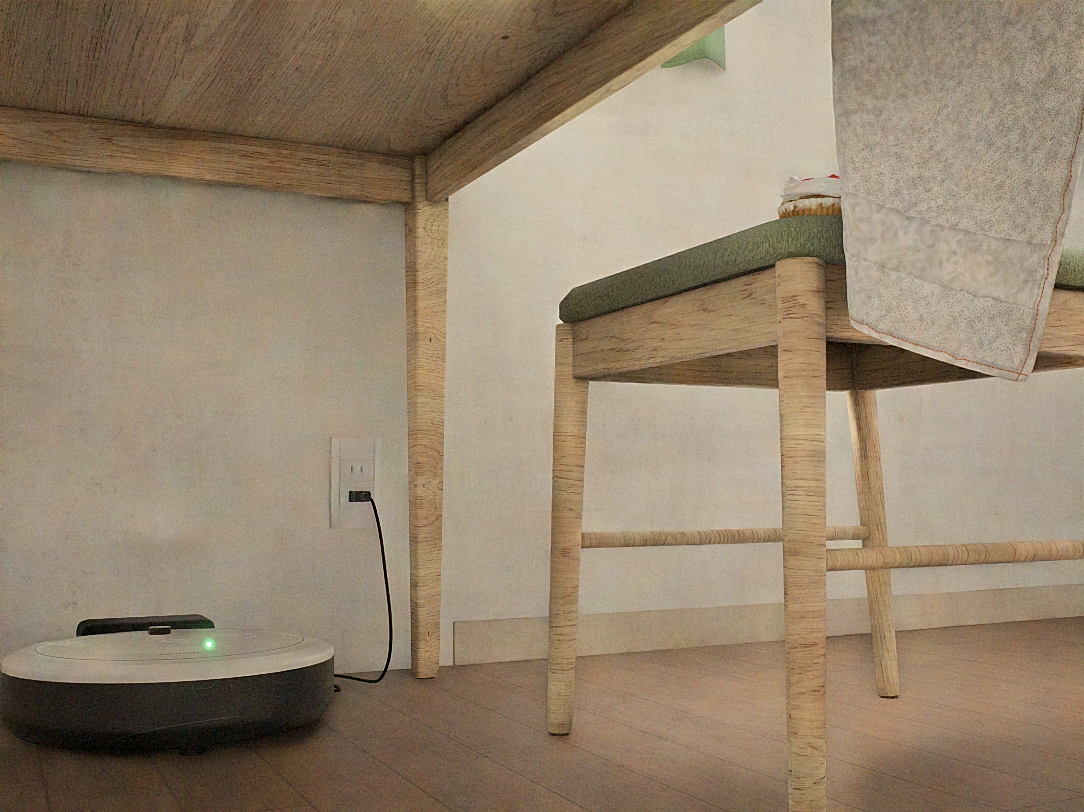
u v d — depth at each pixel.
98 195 1.407
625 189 1.743
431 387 1.477
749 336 0.872
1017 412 2.083
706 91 1.822
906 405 1.966
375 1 1.017
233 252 1.476
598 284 1.074
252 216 1.490
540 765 1.001
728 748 1.063
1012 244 0.720
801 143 1.900
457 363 1.604
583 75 1.100
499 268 1.642
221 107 1.298
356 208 1.553
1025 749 1.048
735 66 1.850
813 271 0.817
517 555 1.626
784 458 0.813
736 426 1.806
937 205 0.767
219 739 1.025
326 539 1.506
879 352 1.264
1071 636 1.832
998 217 0.732
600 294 1.058
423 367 1.474
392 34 1.091
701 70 1.820
